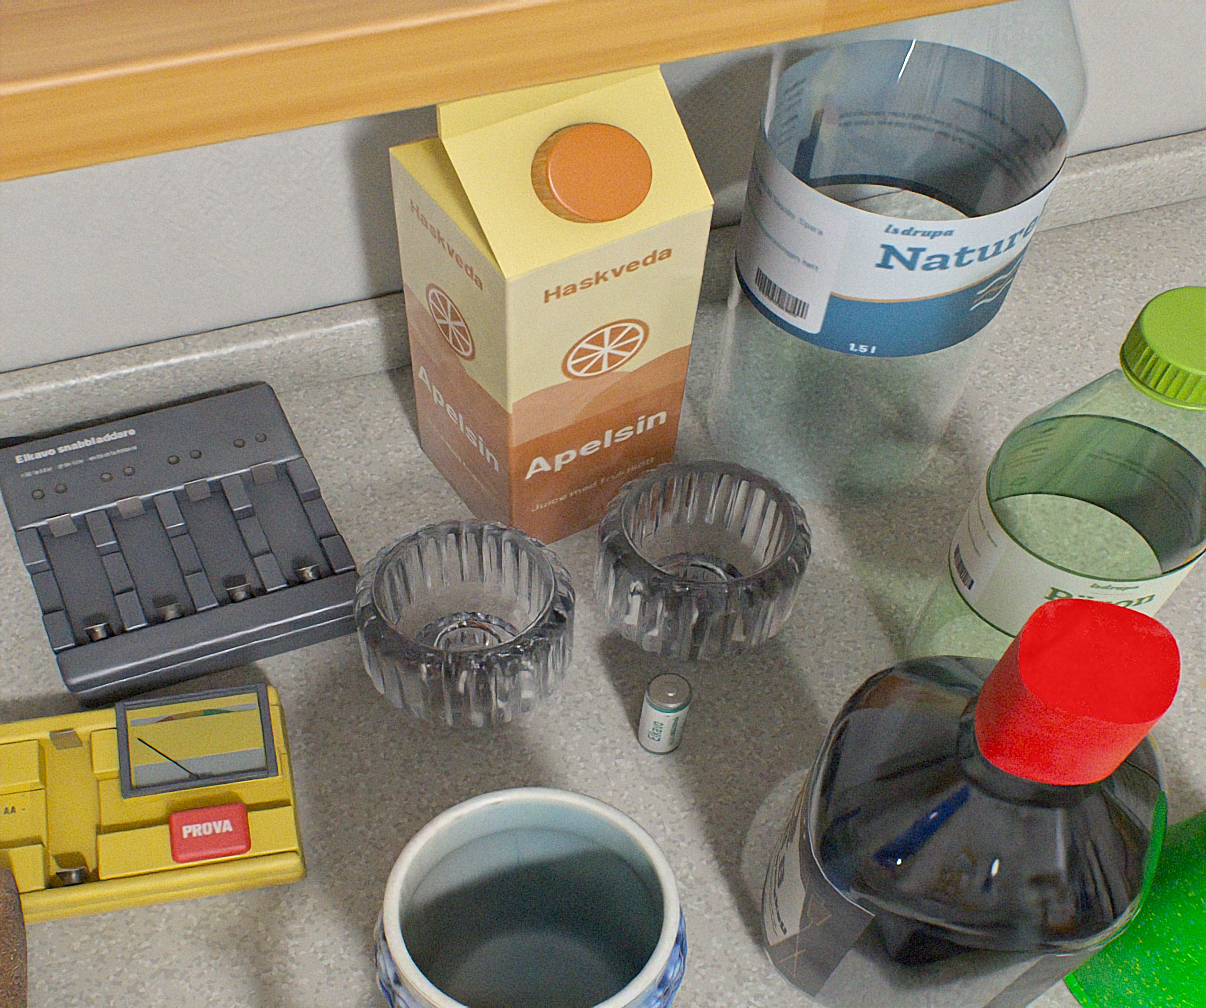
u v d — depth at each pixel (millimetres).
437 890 471
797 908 464
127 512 601
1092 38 648
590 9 268
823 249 506
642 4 270
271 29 255
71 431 643
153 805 540
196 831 524
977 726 384
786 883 472
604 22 271
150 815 537
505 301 473
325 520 605
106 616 581
